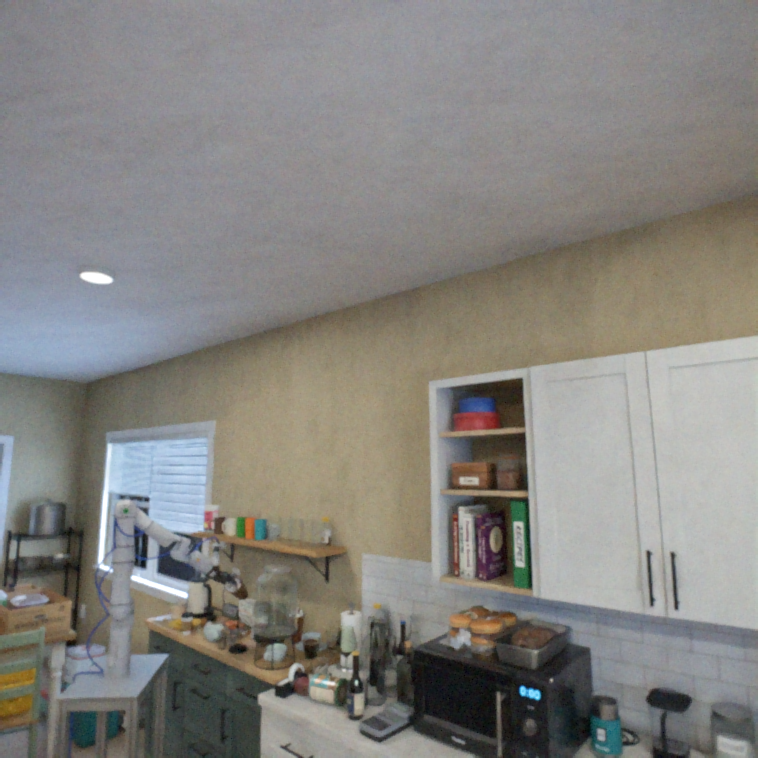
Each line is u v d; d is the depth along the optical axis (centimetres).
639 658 168.7
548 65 113.4
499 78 117.6
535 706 143.6
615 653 173.9
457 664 161.6
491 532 188.4
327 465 281.7
